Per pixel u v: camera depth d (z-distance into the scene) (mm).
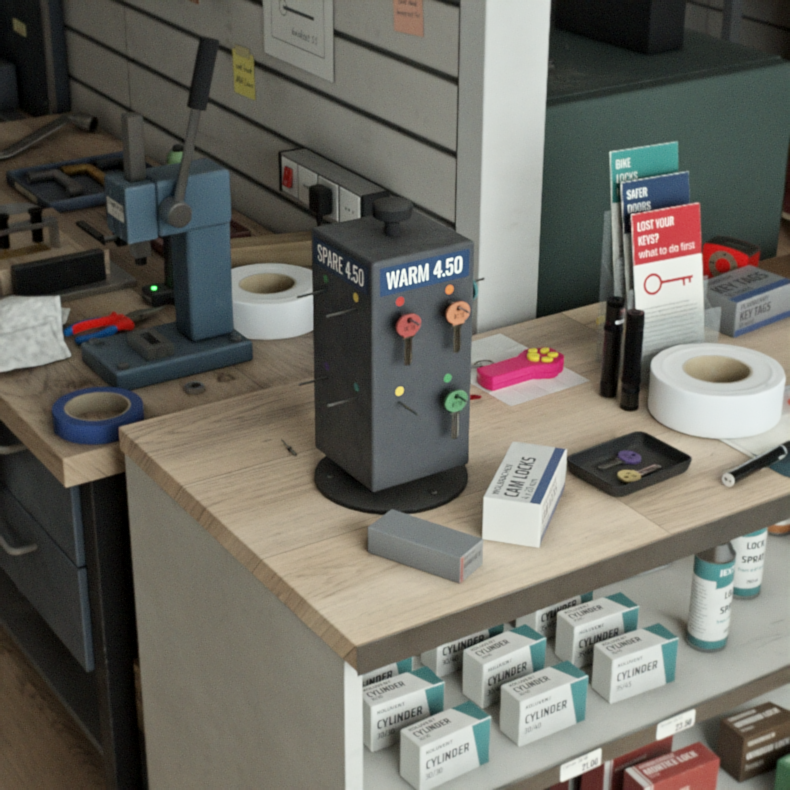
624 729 1935
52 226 2509
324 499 1815
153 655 2061
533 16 2148
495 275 2274
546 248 2414
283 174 2553
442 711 1928
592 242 2458
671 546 1753
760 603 2176
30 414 2132
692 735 2382
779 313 2257
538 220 2279
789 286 2251
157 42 2959
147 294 2453
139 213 2134
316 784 1728
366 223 1766
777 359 2150
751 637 2106
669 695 1995
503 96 2169
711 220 2575
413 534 1689
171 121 2986
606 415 2002
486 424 1979
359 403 1752
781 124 2581
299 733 1735
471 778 1854
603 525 1768
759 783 2287
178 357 2220
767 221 2644
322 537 1743
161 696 2071
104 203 2851
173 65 2925
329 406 1737
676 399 1947
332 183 2440
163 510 1918
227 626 1834
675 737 2377
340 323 1747
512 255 2277
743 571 2165
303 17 2496
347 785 1668
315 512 1789
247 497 1818
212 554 1823
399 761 1880
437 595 1643
